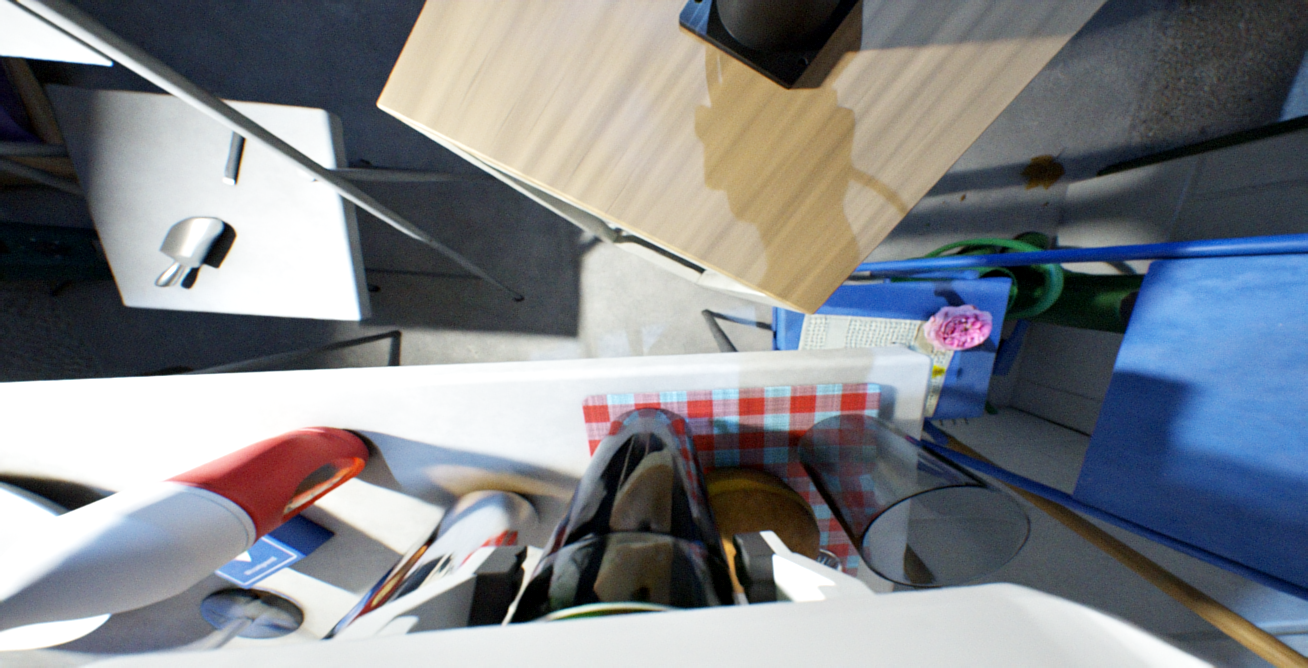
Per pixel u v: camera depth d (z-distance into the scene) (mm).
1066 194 882
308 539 218
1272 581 284
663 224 195
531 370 208
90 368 912
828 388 208
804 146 186
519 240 867
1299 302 250
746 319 953
